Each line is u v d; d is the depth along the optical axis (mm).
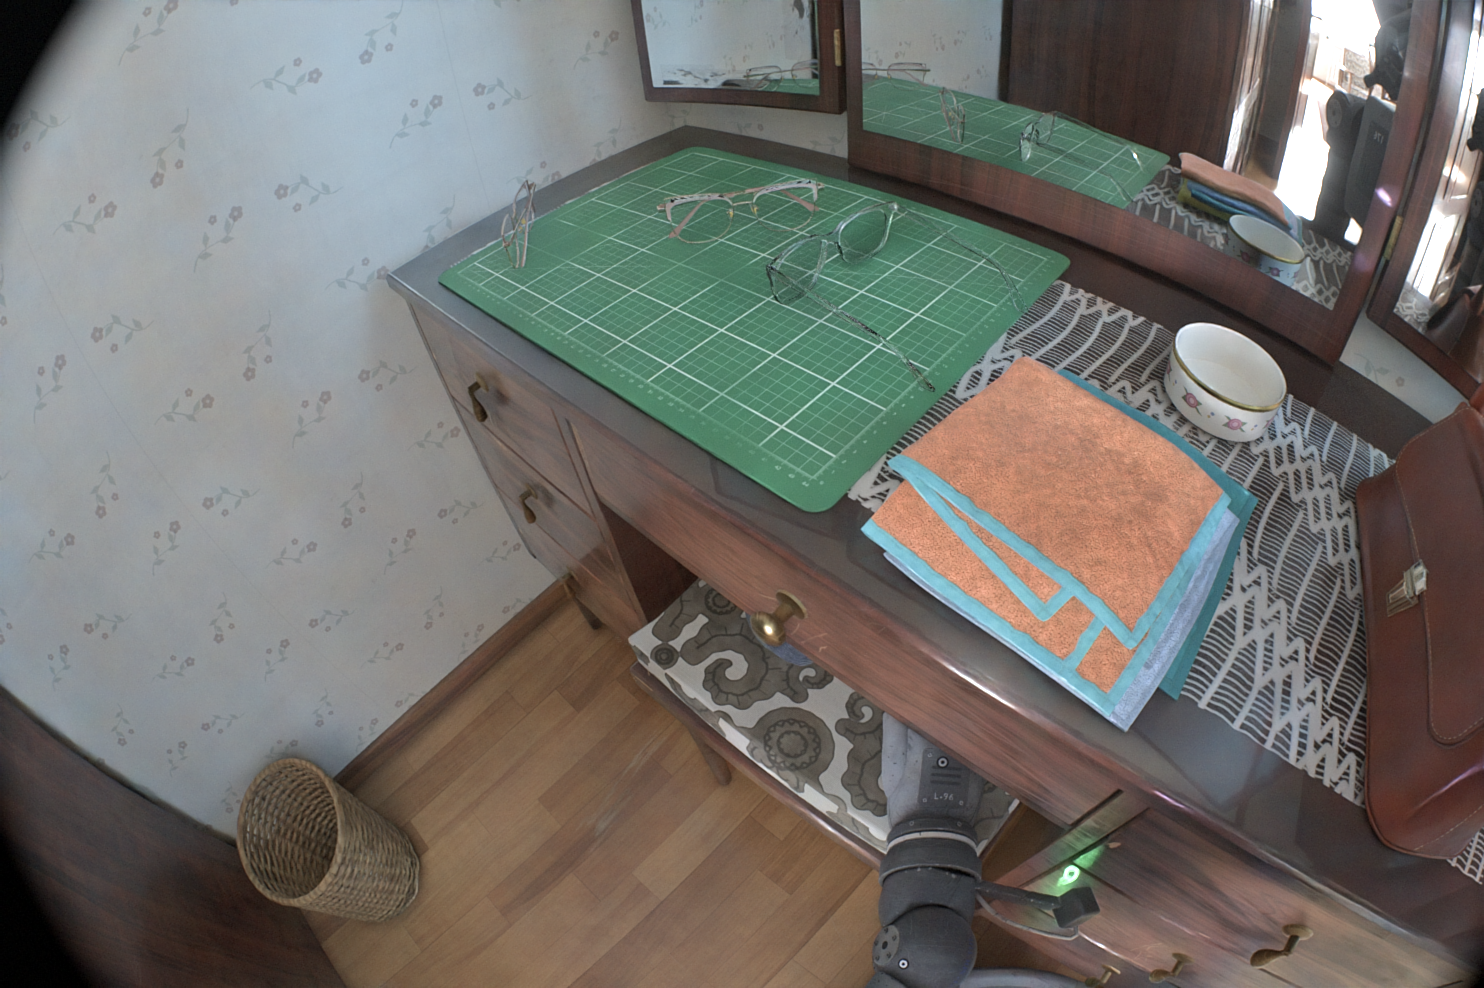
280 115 464
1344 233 350
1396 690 221
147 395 470
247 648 695
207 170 426
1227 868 253
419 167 636
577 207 650
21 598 357
